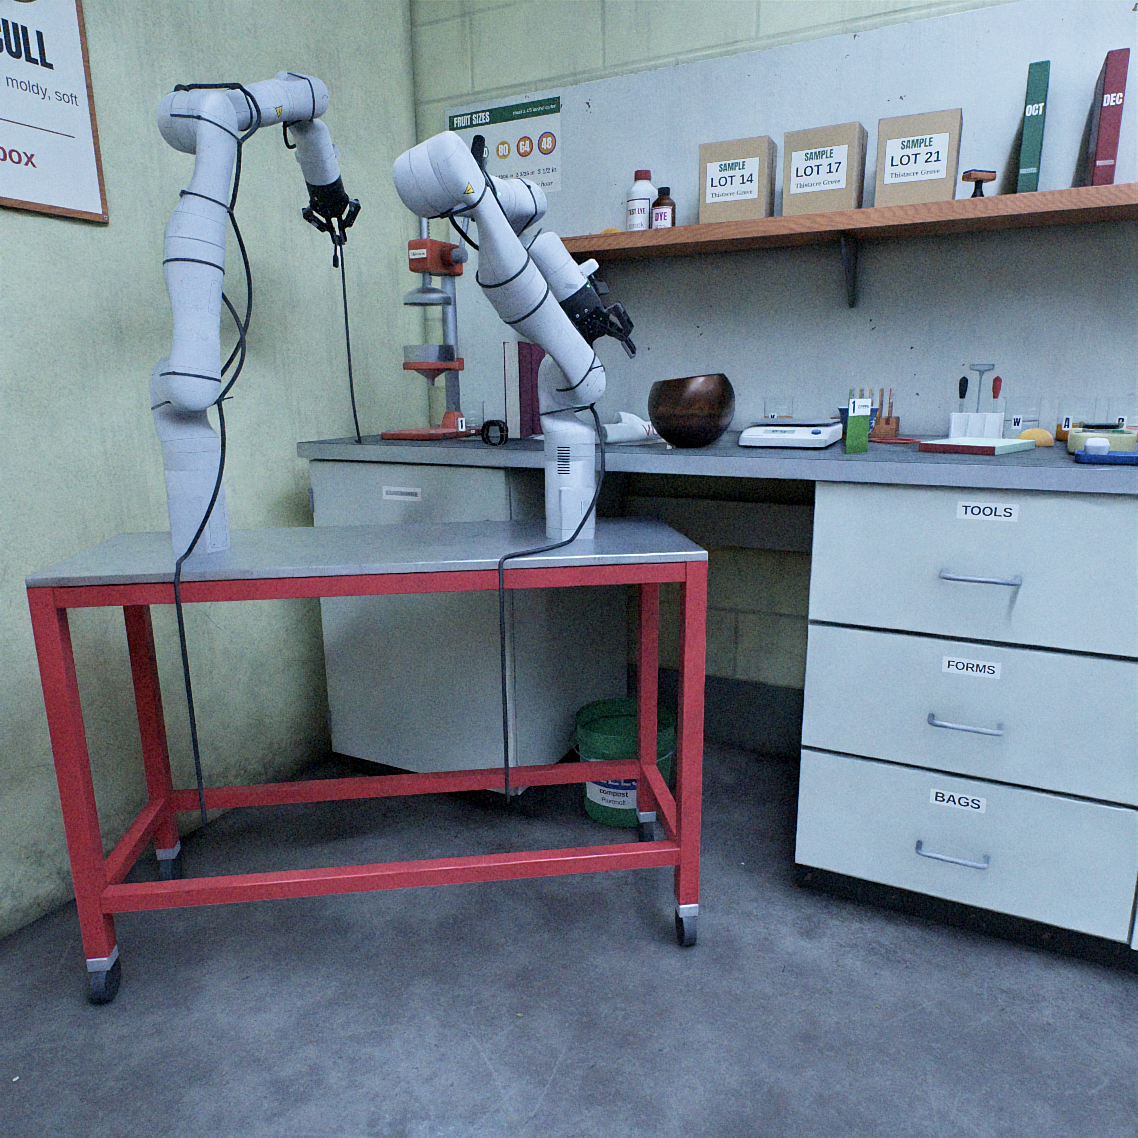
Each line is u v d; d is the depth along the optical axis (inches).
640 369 90.52
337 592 52.91
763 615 90.78
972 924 63.31
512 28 90.13
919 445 62.68
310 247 85.19
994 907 59.21
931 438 75.05
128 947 62.78
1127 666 52.43
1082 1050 52.20
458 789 71.57
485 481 71.34
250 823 80.13
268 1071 51.36
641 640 70.63
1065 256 71.21
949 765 58.62
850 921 64.75
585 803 81.18
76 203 63.30
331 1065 51.75
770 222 72.53
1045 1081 49.96
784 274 81.82
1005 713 56.25
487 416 100.49
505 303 51.76
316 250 85.95
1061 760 55.27
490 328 97.86
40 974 60.02
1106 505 51.18
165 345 71.61
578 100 87.58
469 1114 48.19
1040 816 56.57
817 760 62.95
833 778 62.66
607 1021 55.01
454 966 60.33
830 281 80.05
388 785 70.68
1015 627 54.89
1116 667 52.72
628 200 83.59
